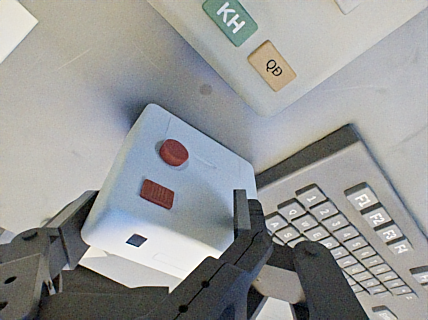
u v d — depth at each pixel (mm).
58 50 151
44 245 96
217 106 172
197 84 163
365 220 203
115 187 110
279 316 392
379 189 187
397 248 225
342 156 170
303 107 171
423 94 164
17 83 165
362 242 224
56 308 72
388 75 157
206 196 143
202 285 72
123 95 169
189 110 174
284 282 90
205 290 69
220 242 128
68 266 115
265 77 121
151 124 152
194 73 158
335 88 163
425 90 162
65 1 135
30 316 65
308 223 211
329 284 75
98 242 119
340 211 205
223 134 186
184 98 169
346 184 186
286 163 194
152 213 114
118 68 158
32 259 82
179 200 129
